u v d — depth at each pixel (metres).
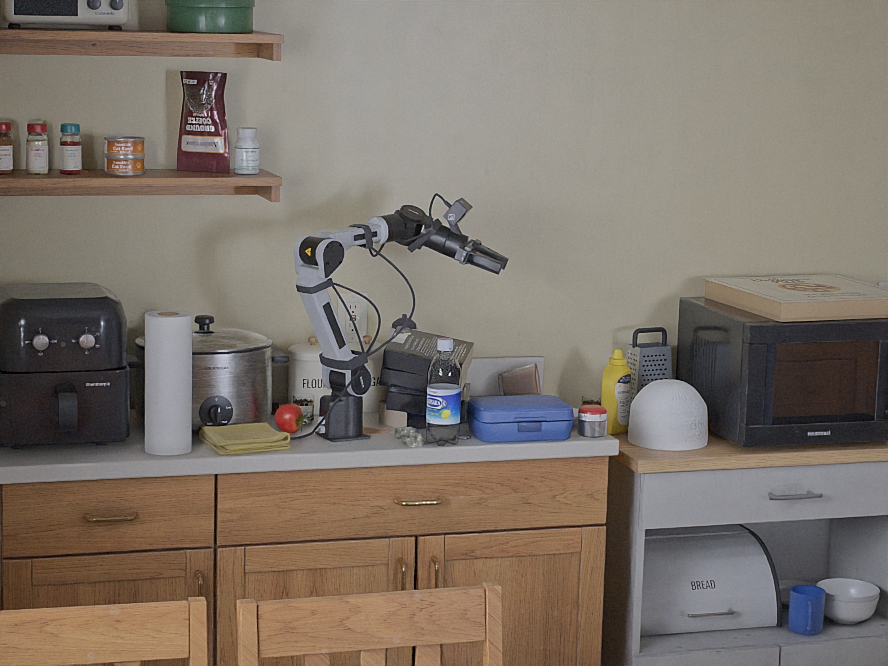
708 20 4.726
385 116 4.537
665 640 4.575
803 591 4.695
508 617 4.310
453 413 4.171
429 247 4.274
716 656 4.517
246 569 4.113
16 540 3.964
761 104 4.802
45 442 4.007
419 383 4.289
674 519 4.428
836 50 4.835
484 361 4.679
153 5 4.345
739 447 4.509
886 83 4.889
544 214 4.689
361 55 4.497
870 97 4.883
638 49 4.687
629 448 4.471
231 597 4.113
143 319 4.455
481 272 4.668
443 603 3.168
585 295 4.753
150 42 4.335
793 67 4.810
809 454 4.481
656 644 4.545
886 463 4.561
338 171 4.527
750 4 4.750
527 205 4.673
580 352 4.774
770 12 4.768
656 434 4.462
